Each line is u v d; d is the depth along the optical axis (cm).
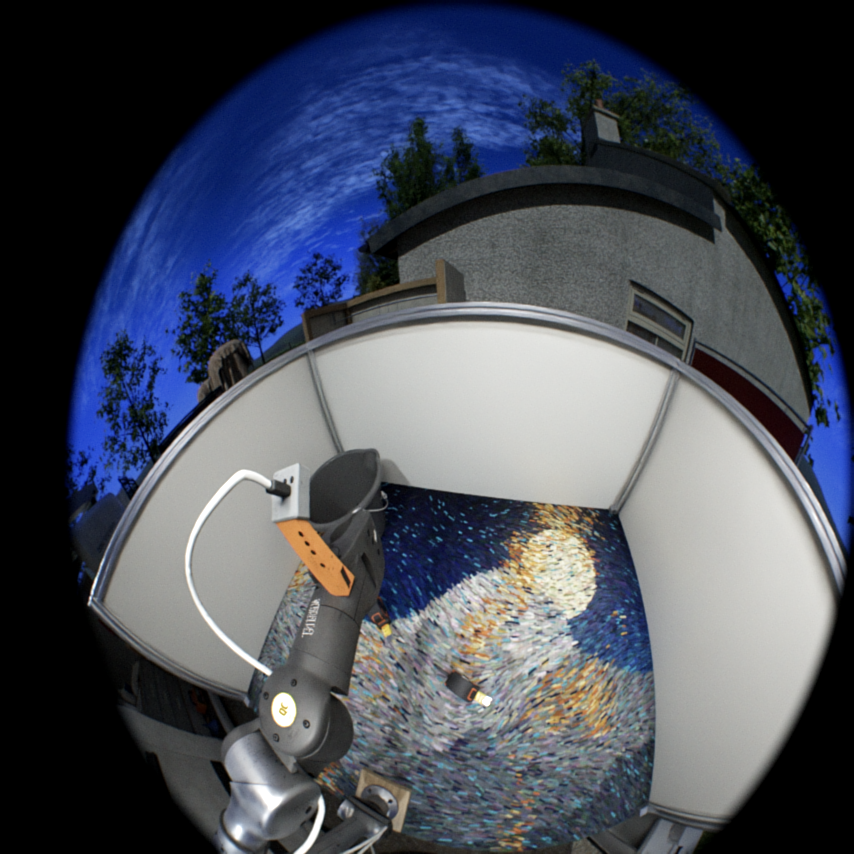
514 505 81.2
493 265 103.8
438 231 92.8
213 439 24.4
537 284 104.9
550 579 58.0
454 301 92.8
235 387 28.6
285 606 47.9
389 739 26.7
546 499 79.6
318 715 6.0
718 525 18.2
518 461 71.6
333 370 62.7
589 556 61.3
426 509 81.9
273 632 39.6
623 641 37.7
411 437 75.2
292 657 8.7
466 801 14.8
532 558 64.2
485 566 63.7
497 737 27.9
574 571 58.5
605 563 58.0
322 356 59.4
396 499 86.3
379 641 46.4
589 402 52.1
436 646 46.5
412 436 74.8
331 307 108.5
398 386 63.3
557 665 39.1
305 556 12.3
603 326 36.1
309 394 63.2
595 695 29.7
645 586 44.9
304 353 55.8
